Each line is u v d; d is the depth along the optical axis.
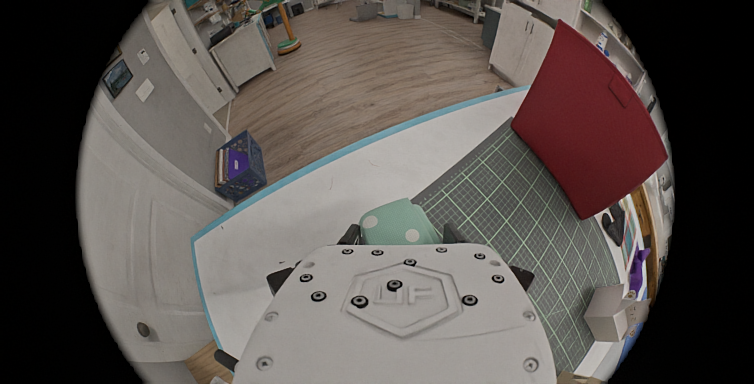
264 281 0.268
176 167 0.742
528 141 0.313
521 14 0.851
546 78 0.192
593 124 0.145
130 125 0.316
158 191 0.601
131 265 0.263
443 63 1.876
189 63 1.141
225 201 1.243
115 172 0.247
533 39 0.971
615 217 0.219
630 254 0.158
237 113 1.864
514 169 0.305
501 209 0.280
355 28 2.568
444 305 0.054
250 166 1.178
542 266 0.231
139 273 0.295
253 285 0.265
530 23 0.848
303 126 1.597
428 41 2.165
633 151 0.075
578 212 0.244
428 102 1.594
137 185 0.424
